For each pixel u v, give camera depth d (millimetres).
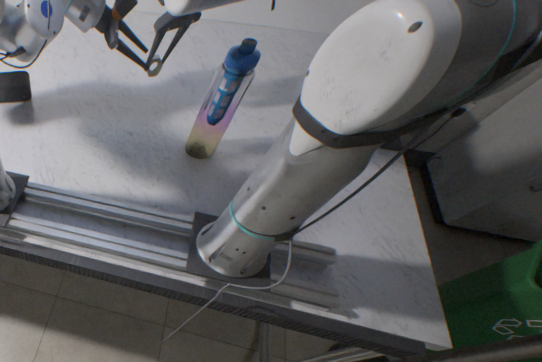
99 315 1463
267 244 524
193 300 673
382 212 735
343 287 648
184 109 927
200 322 1436
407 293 638
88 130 894
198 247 639
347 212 737
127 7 680
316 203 425
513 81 304
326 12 1051
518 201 1382
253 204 478
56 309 1483
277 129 876
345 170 368
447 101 300
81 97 965
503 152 1419
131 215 698
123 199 772
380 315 618
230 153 837
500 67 274
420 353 585
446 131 1637
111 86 988
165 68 1026
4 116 932
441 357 1003
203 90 967
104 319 1454
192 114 915
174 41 765
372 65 281
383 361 1297
